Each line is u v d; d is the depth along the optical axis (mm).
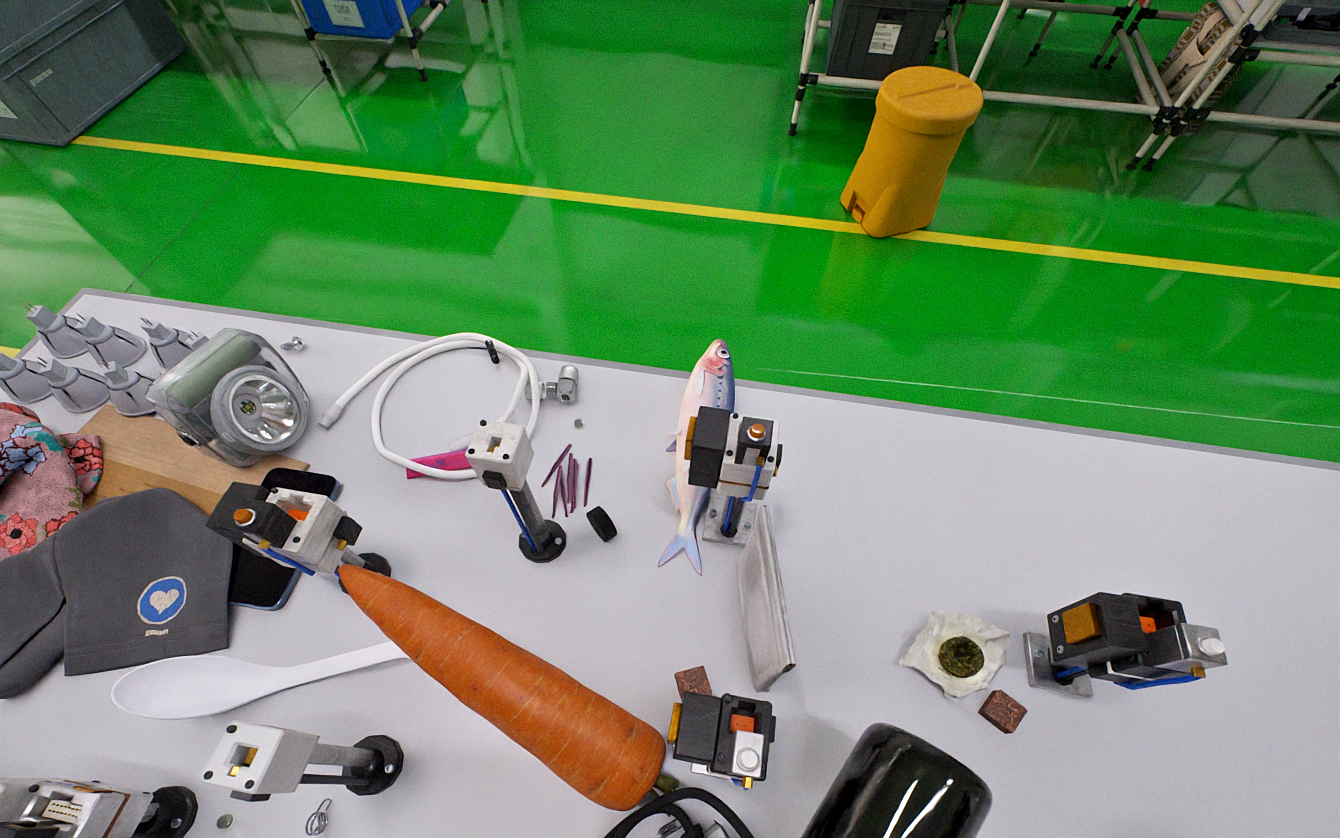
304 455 462
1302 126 1961
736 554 419
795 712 365
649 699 369
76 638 378
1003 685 373
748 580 362
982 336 1752
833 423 477
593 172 2170
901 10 2422
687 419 441
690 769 348
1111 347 1730
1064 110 2380
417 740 357
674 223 2021
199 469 451
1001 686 373
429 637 292
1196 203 2073
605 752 294
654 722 362
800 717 364
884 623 394
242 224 2020
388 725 362
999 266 1908
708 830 319
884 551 420
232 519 294
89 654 378
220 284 1870
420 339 525
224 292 1851
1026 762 351
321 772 349
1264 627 392
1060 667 371
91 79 2295
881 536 426
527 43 2669
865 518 433
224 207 2068
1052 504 439
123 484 444
